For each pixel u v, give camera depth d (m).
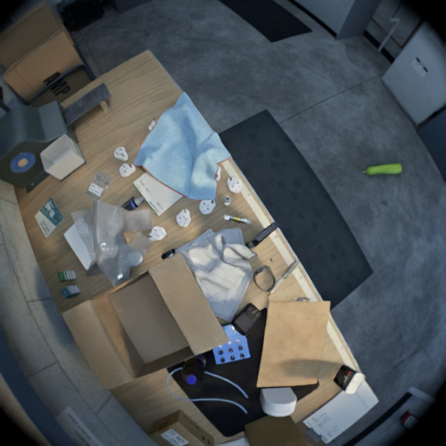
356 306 1.583
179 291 0.632
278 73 1.899
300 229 1.676
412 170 1.761
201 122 0.841
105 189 0.819
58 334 0.665
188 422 0.646
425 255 1.634
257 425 0.649
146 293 0.759
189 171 0.819
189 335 0.617
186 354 0.649
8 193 0.772
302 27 2.022
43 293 0.718
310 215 1.692
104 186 0.821
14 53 0.915
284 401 0.601
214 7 2.074
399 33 1.585
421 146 1.806
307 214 1.693
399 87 1.719
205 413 0.686
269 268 0.757
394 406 1.370
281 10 2.073
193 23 2.020
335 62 1.943
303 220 1.686
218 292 0.761
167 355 0.721
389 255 1.642
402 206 1.706
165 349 0.728
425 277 1.602
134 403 0.693
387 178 1.745
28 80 1.074
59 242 0.789
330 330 0.737
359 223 1.685
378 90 1.900
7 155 0.615
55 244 0.788
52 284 0.764
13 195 0.806
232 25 2.012
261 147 1.774
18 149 0.635
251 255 0.746
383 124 1.832
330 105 1.850
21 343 0.477
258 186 1.725
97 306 0.654
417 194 1.724
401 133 1.822
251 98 1.850
